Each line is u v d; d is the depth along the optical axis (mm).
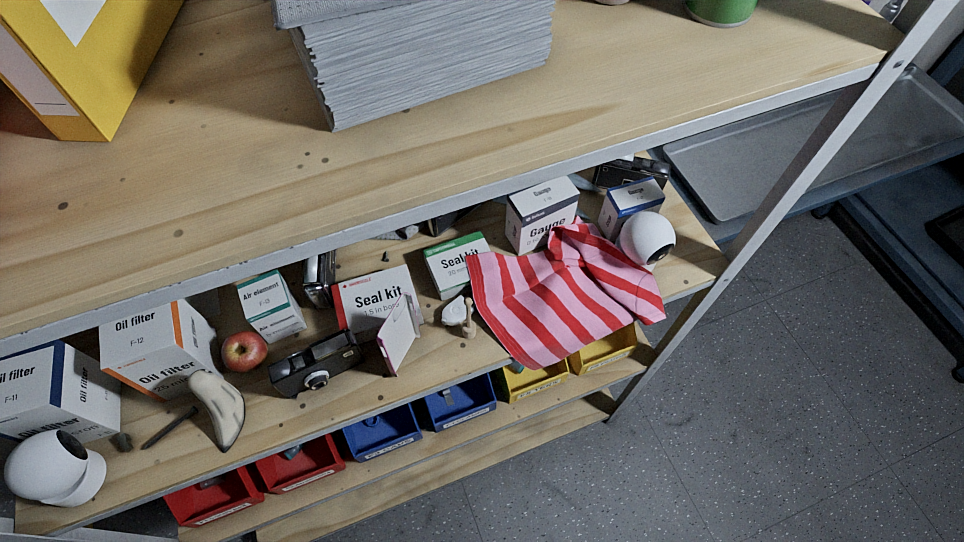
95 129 415
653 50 481
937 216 1828
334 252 861
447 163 413
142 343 643
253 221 386
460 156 417
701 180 1222
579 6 516
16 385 617
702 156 1260
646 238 763
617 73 465
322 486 1085
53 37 368
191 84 463
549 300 799
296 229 382
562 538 1489
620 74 465
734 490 1549
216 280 386
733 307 1857
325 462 1105
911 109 1338
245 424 731
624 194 819
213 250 373
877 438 1621
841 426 1641
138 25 459
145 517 1523
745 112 472
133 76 454
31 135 433
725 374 1732
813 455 1597
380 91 417
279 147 423
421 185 402
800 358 1757
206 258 370
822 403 1679
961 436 1620
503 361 788
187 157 419
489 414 1159
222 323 810
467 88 455
